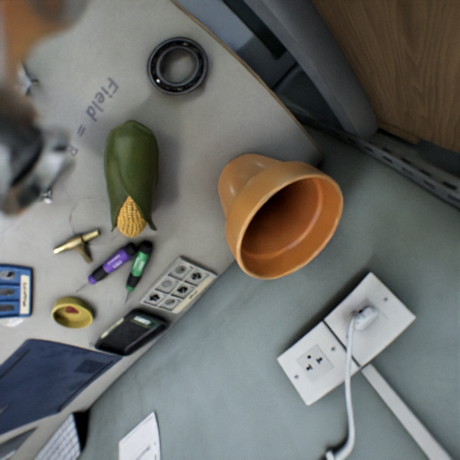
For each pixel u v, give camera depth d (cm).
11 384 39.1
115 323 42.1
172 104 27.4
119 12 19.3
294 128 35.9
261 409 28.9
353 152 38.7
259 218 37.3
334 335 26.2
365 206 33.6
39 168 5.4
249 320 38.8
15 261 27.4
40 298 32.2
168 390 42.3
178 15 21.7
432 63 16.9
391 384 20.8
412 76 19.5
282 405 27.4
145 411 43.5
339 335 25.5
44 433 54.4
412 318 20.4
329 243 35.5
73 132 23.8
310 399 23.2
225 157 33.9
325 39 23.6
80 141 24.8
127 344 46.5
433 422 18.5
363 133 33.9
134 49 22.1
